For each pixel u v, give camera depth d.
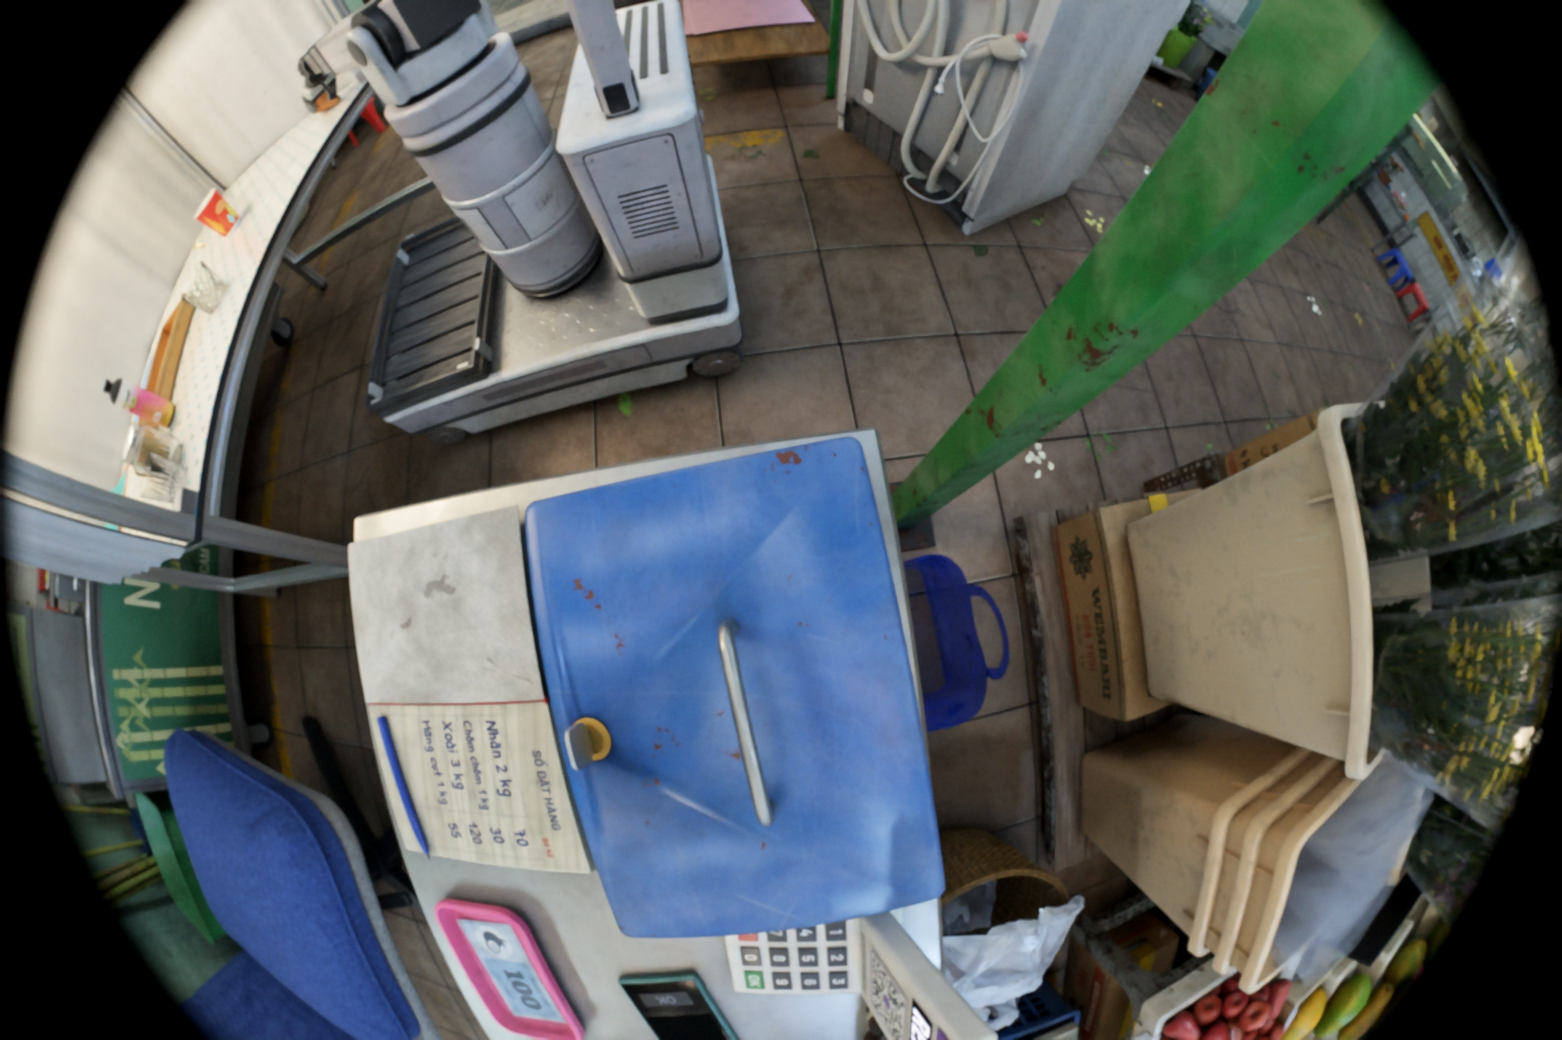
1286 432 0.584
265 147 0.577
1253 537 0.429
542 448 1.106
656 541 0.261
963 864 0.717
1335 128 0.054
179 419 0.399
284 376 1.198
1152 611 0.679
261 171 0.553
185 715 0.539
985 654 1.004
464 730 0.317
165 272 0.454
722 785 0.236
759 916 0.219
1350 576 0.259
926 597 1.030
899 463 1.087
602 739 0.240
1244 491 0.439
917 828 0.229
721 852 0.228
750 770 0.210
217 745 0.452
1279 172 0.092
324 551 0.691
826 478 0.266
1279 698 0.368
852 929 0.274
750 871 0.225
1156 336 0.247
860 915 0.218
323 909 0.346
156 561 0.334
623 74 0.389
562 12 1.500
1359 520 0.251
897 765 0.237
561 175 0.667
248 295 0.444
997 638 1.010
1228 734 0.620
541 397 0.997
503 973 0.270
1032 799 0.933
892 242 1.206
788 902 0.221
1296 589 0.353
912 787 0.234
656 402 1.122
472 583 0.334
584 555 0.260
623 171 0.505
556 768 0.313
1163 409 1.111
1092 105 0.811
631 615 0.254
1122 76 0.717
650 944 0.290
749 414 1.112
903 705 0.243
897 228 1.216
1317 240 1.332
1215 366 1.141
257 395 1.192
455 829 0.299
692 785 0.236
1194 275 0.177
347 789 0.871
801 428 1.104
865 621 0.252
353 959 0.336
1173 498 0.765
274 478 1.117
